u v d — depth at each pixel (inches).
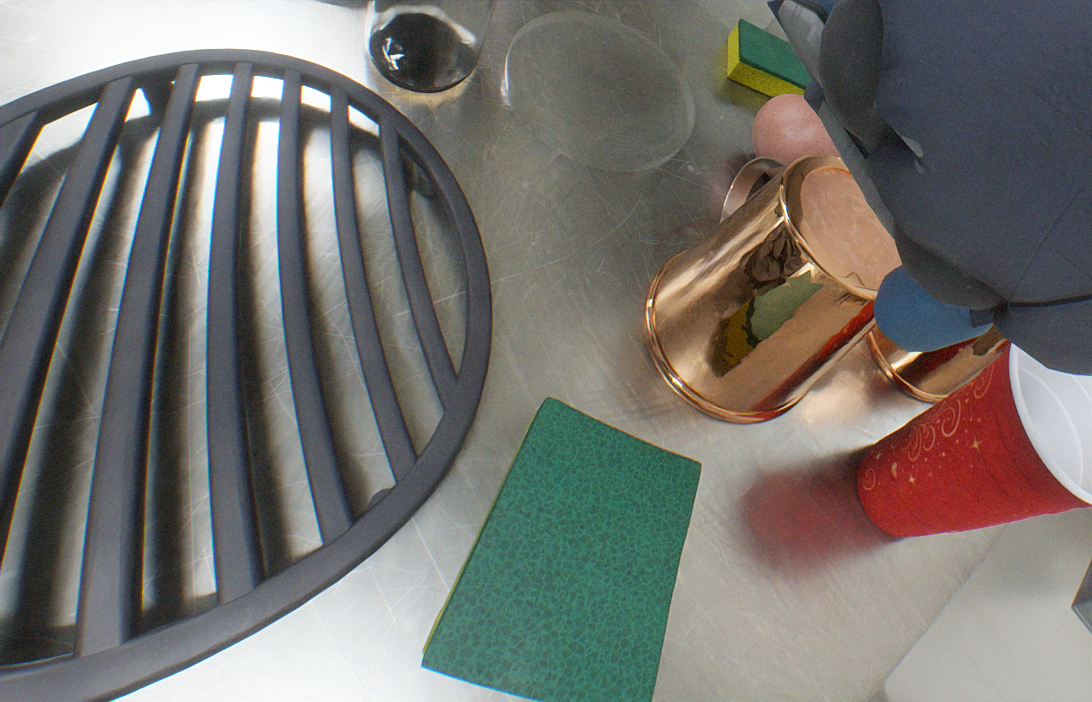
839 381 7.67
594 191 7.75
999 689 9.56
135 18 2.28
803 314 5.26
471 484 2.72
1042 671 9.24
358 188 4.29
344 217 3.51
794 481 5.37
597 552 2.61
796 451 5.88
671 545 3.13
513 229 5.97
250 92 3.22
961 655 11.38
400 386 2.99
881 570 4.48
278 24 4.44
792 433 6.16
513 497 2.59
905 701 11.12
